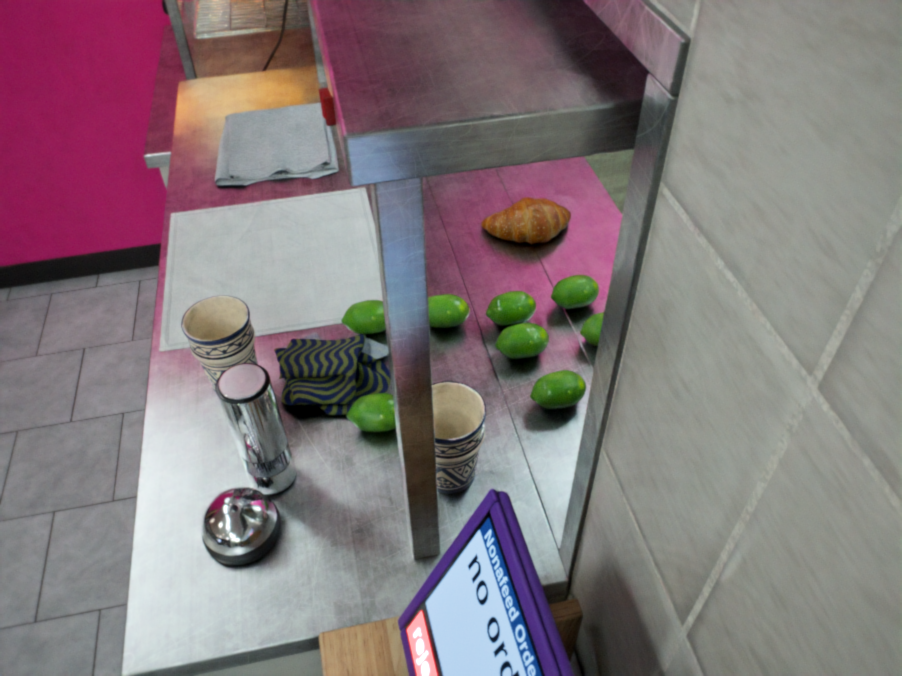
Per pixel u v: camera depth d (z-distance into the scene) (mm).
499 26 507
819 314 291
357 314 972
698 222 376
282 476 809
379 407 856
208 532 751
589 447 606
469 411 803
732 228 344
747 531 377
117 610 1837
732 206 341
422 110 424
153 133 1739
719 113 339
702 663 459
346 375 898
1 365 2444
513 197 1230
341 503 816
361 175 425
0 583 1889
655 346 454
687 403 422
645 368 475
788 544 340
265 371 736
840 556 302
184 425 896
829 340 289
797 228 296
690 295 397
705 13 336
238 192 1252
